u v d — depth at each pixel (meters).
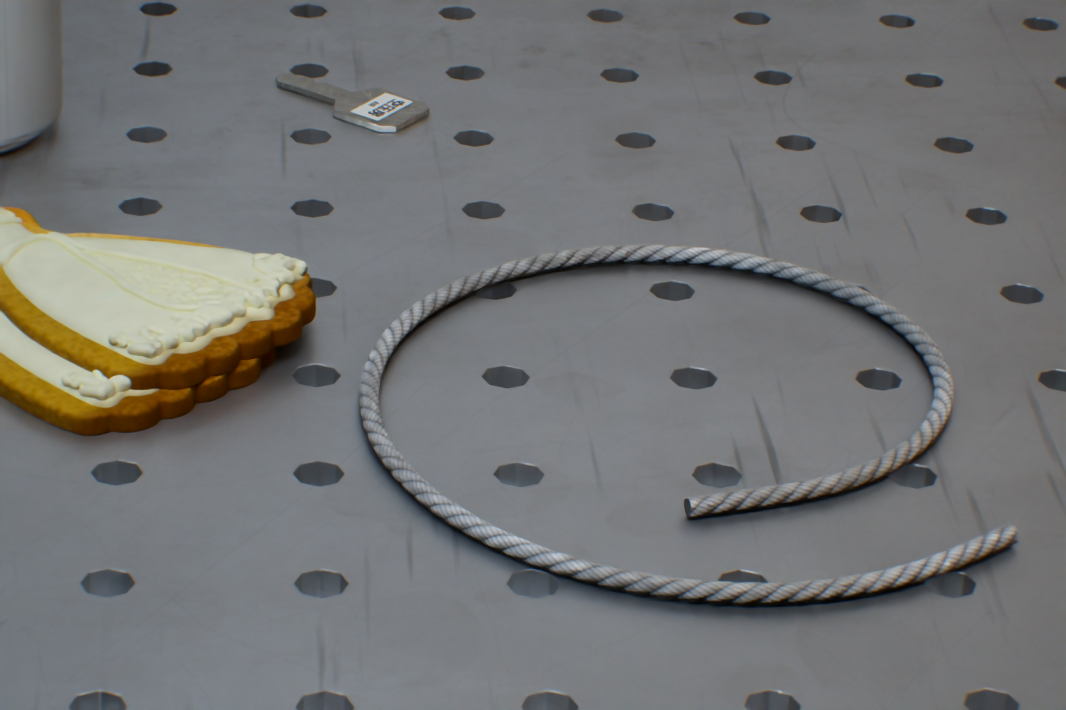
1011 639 0.735
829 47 1.050
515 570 0.751
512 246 0.905
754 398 0.832
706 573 0.754
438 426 0.811
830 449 0.810
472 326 0.861
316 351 0.843
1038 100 1.019
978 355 0.860
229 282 0.845
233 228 0.907
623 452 0.804
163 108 0.980
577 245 0.908
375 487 0.782
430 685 0.707
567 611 0.736
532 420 0.816
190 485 0.779
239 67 1.011
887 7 1.084
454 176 0.945
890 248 0.916
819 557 0.763
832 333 0.867
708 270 0.898
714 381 0.843
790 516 0.779
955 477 0.800
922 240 0.922
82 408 0.798
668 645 0.726
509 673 0.712
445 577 0.747
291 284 0.850
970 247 0.919
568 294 0.880
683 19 1.065
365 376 0.822
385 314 0.864
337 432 0.806
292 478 0.784
